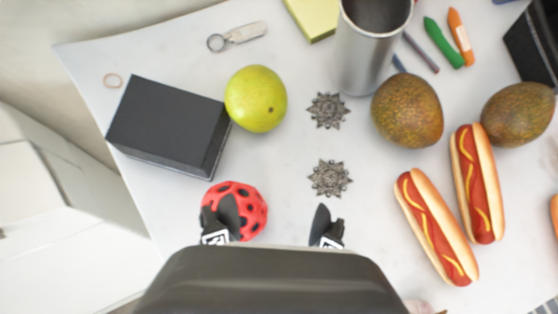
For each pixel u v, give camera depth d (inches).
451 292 14.69
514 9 17.23
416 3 16.86
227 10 15.86
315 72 15.77
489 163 13.86
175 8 15.86
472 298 14.73
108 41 15.08
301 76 15.67
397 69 16.18
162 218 14.08
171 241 13.96
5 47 15.32
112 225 19.33
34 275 20.74
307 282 2.30
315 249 3.11
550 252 15.40
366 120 15.62
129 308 40.78
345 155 15.26
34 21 14.76
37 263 19.40
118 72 14.91
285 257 2.63
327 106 15.27
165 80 15.05
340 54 13.55
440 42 16.19
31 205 15.07
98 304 33.91
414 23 16.68
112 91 14.75
